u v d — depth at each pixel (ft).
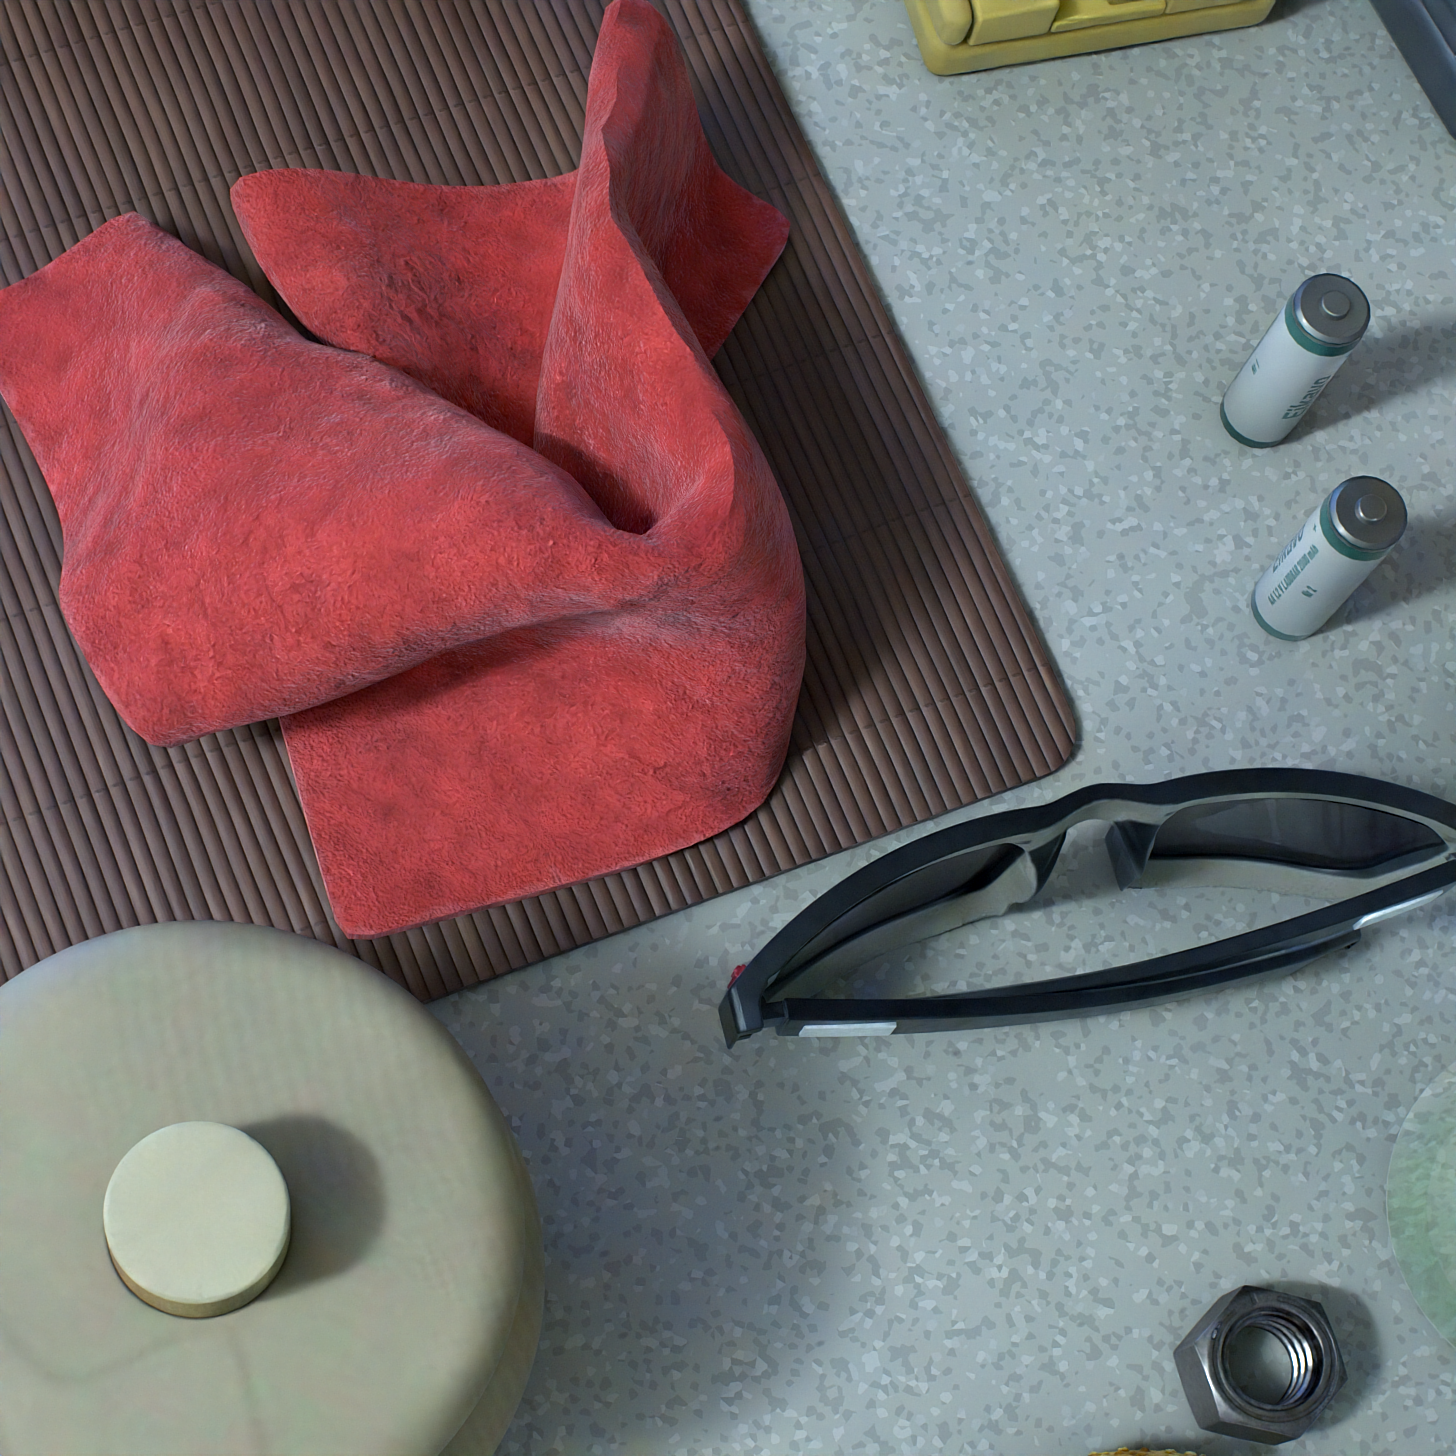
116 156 1.898
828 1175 1.768
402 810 1.780
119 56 1.920
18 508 1.818
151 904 1.754
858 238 1.960
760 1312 1.738
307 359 1.739
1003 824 1.684
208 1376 1.399
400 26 1.953
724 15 1.987
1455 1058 1.841
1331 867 1.844
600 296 1.705
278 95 1.926
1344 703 1.904
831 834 1.822
